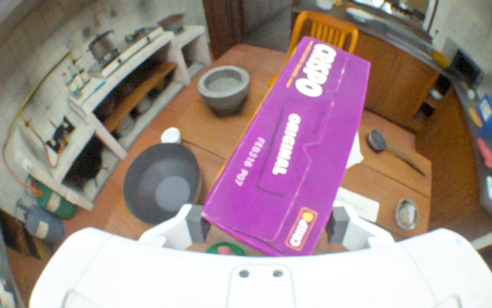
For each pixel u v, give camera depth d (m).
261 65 2.179
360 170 0.583
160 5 1.659
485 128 0.573
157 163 0.586
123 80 1.608
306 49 0.135
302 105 0.117
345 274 0.053
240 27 2.332
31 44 0.546
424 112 1.442
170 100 1.945
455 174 0.711
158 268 0.058
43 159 0.963
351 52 1.065
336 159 0.105
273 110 0.117
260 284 0.054
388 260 0.053
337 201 0.538
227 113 0.716
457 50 0.696
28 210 0.792
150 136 1.738
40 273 0.609
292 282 0.053
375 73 1.349
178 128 0.711
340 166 0.103
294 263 0.062
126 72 1.265
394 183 0.547
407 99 1.321
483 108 0.582
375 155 0.606
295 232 0.094
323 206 0.097
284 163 0.106
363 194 0.541
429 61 0.906
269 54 2.306
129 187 0.505
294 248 0.091
